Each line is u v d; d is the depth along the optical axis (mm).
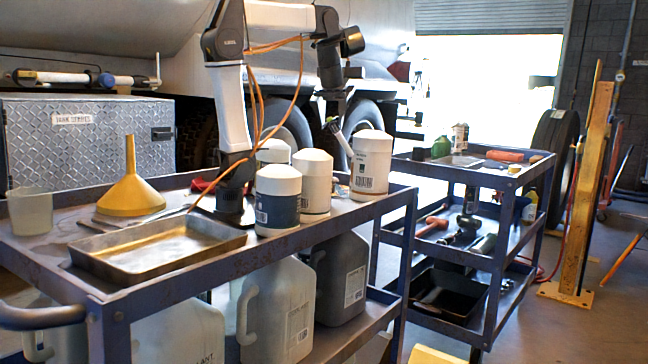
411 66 5504
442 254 1808
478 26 6796
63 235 833
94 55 2954
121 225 906
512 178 1603
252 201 1145
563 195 3980
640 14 5687
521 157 2367
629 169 5991
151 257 745
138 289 563
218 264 671
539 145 3467
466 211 2340
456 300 2151
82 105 2250
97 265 659
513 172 1910
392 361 1393
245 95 3600
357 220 1004
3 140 2016
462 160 2087
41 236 821
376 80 4516
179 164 3373
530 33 6383
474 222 2259
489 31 6681
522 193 3565
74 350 873
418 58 5629
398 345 1336
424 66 5819
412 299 1951
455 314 1844
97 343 538
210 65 923
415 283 2172
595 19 5969
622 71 5765
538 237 2470
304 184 968
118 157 2455
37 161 2124
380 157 1171
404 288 1296
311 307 1053
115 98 2477
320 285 1204
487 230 2220
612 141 6056
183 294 625
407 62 5678
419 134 6091
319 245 1207
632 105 5871
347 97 1075
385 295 1357
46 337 893
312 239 868
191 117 3421
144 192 1005
